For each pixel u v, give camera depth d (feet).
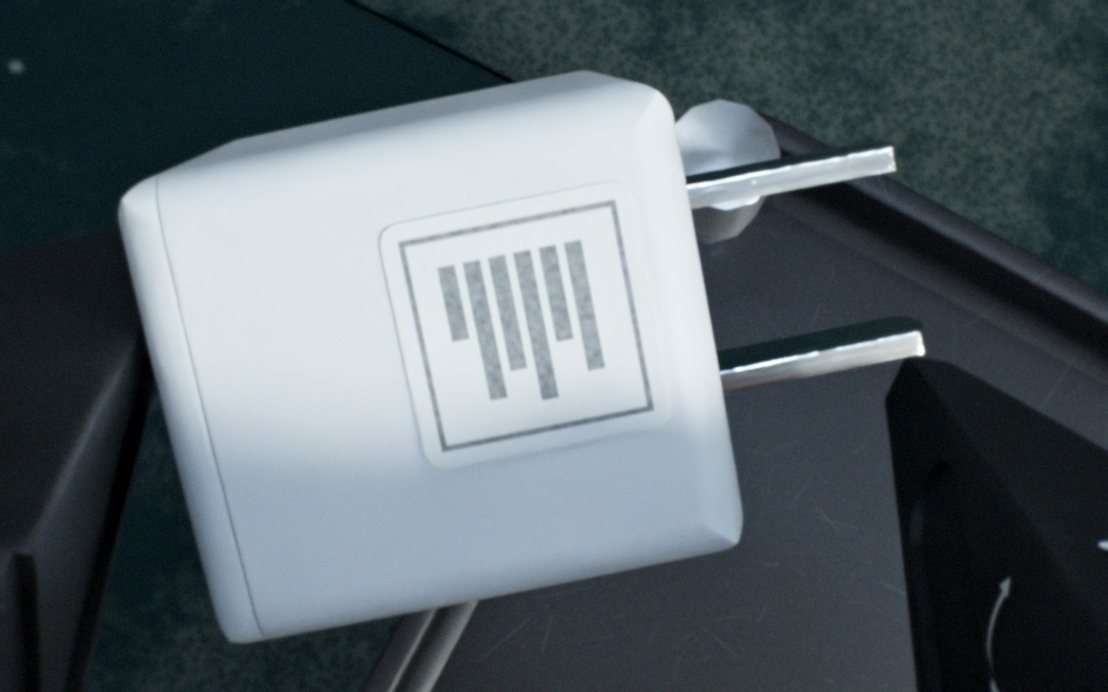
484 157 0.299
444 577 0.314
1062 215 4.105
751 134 1.098
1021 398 1.172
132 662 3.821
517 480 0.311
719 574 1.141
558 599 1.134
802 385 1.168
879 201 1.124
